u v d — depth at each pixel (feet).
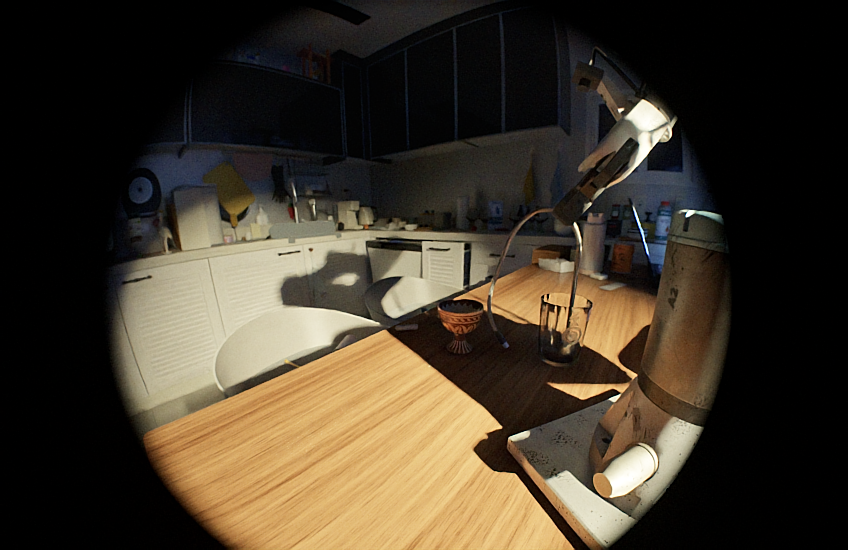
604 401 0.932
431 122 6.434
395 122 7.086
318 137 6.745
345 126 7.285
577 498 0.594
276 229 5.811
